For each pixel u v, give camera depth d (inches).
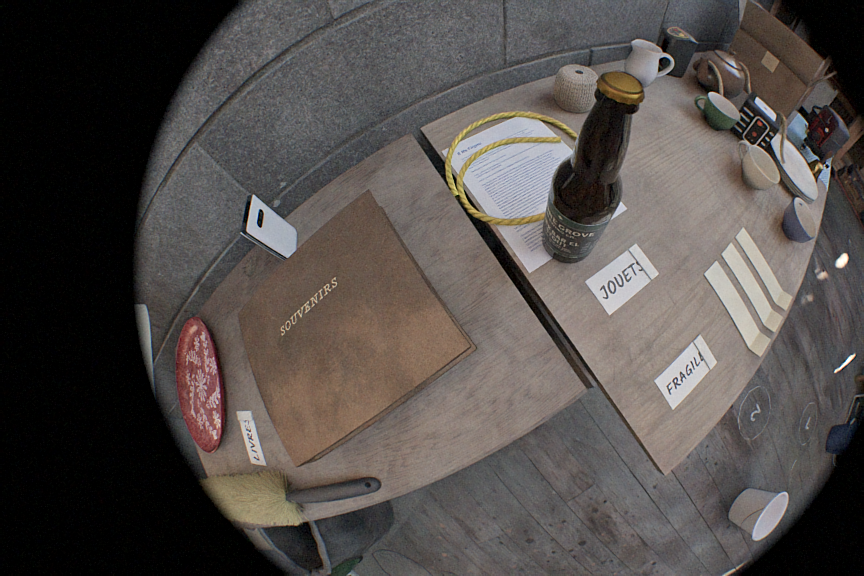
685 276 12.95
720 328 11.91
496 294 12.06
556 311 12.49
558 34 15.91
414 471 9.31
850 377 30.87
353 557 16.08
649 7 15.50
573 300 12.65
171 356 10.81
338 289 10.37
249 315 9.85
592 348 11.88
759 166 14.73
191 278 10.57
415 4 9.35
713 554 22.11
